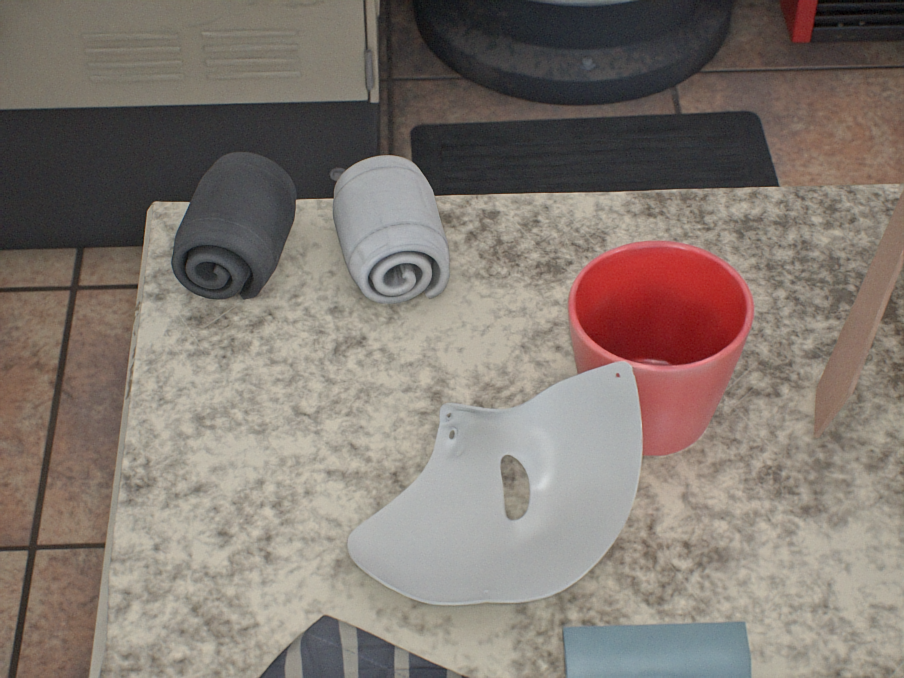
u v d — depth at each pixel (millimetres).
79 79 2188
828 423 1030
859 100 2647
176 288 1132
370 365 1084
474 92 2663
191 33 2141
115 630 949
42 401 2229
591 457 976
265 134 2281
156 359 1088
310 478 1022
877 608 957
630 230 1169
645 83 2633
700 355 1054
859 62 2712
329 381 1075
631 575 973
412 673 918
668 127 2595
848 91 2662
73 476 2144
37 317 2333
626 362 953
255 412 1057
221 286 1114
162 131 2271
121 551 985
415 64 2712
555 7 2557
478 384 1073
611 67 2609
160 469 1027
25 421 2206
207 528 996
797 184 2514
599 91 2621
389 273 1117
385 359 1087
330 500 1010
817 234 1165
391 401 1063
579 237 1164
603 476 969
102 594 973
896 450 1035
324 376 1078
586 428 979
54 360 2279
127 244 2420
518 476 1022
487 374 1078
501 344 1096
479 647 940
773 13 2801
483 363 1085
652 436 1010
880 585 968
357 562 959
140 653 938
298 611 957
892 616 953
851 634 945
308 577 973
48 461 2163
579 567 924
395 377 1077
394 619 953
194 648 940
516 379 1075
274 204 1121
